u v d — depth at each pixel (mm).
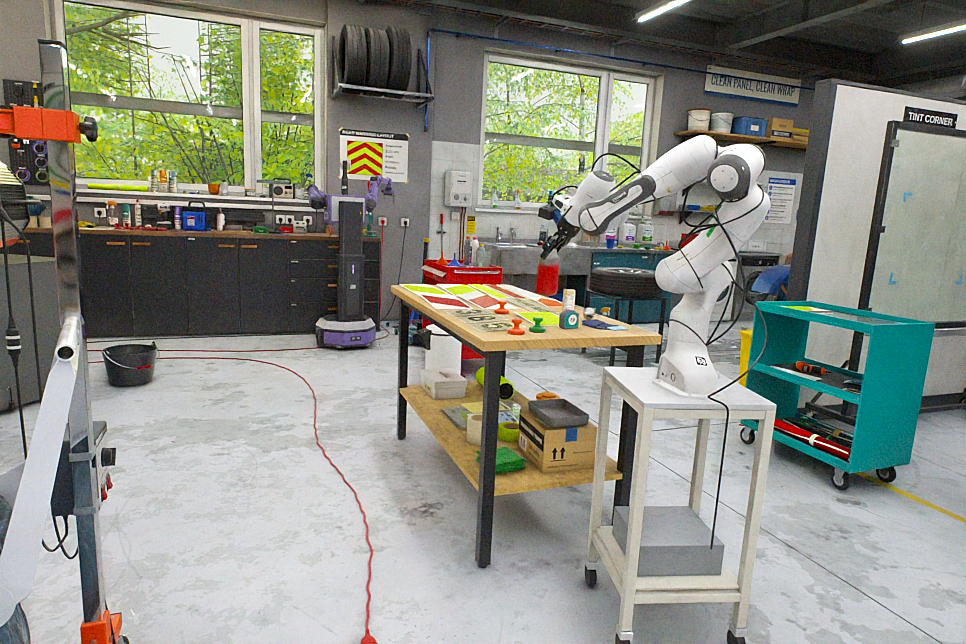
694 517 1971
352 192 6434
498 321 2340
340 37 5877
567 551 2324
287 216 6262
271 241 5711
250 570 2109
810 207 3699
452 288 3183
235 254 5621
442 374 3251
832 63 8468
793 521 2646
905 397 2931
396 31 5748
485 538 2162
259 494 2657
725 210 1606
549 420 2301
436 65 6558
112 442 3134
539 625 1899
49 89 1255
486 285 3352
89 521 1434
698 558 1811
